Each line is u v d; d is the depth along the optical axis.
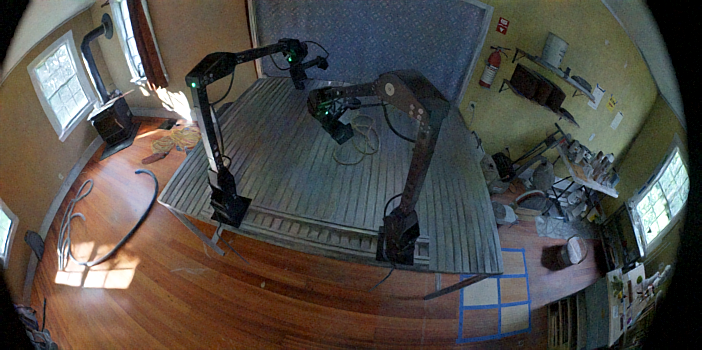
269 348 1.039
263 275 1.386
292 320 1.190
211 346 0.970
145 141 2.288
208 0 1.324
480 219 0.824
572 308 0.754
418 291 1.344
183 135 2.354
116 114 1.983
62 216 1.224
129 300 0.998
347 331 1.159
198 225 1.591
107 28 1.336
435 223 0.824
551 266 1.326
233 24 1.524
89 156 1.991
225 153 1.025
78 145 1.713
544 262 1.372
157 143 2.213
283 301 1.275
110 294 0.952
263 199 0.868
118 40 1.573
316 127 1.183
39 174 0.847
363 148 1.086
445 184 0.968
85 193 1.536
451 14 0.998
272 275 1.393
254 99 1.380
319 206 0.852
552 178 1.377
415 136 1.176
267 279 1.369
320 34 1.303
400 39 1.226
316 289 1.350
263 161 0.999
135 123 2.536
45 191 0.984
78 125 1.644
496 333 1.034
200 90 0.461
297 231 0.775
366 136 1.116
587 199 1.723
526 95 1.179
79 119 1.636
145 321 0.935
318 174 0.977
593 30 0.580
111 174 1.850
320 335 1.134
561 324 0.766
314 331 1.150
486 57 1.321
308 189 0.905
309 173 0.975
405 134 1.182
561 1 0.629
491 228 0.801
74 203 1.406
